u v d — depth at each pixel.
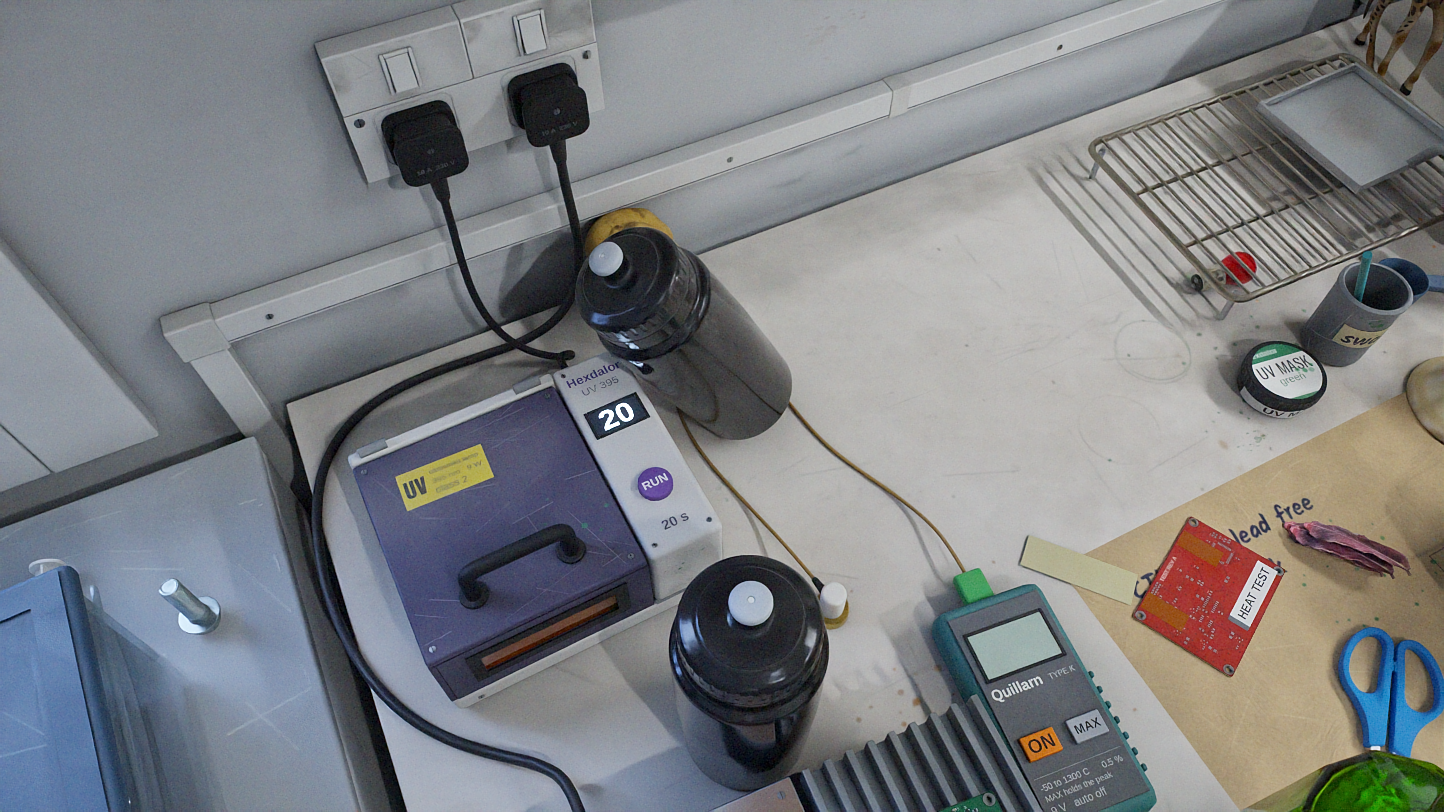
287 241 0.627
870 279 0.765
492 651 0.541
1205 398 0.707
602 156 0.688
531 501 0.571
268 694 0.595
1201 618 0.617
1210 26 0.882
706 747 0.503
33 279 0.562
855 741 0.580
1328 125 0.801
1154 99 0.874
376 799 0.621
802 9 0.667
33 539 0.649
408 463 0.584
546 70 0.590
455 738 0.575
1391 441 0.686
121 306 0.610
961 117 0.826
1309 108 0.812
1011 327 0.741
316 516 0.651
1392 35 0.920
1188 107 0.816
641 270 0.546
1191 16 0.859
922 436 0.690
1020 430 0.693
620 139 0.683
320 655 0.627
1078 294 0.757
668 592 0.596
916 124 0.808
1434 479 0.670
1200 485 0.669
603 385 0.614
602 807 0.560
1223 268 0.725
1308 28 0.954
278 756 0.576
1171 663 0.603
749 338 0.611
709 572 0.458
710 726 0.468
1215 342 0.733
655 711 0.589
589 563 0.550
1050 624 0.589
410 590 0.542
